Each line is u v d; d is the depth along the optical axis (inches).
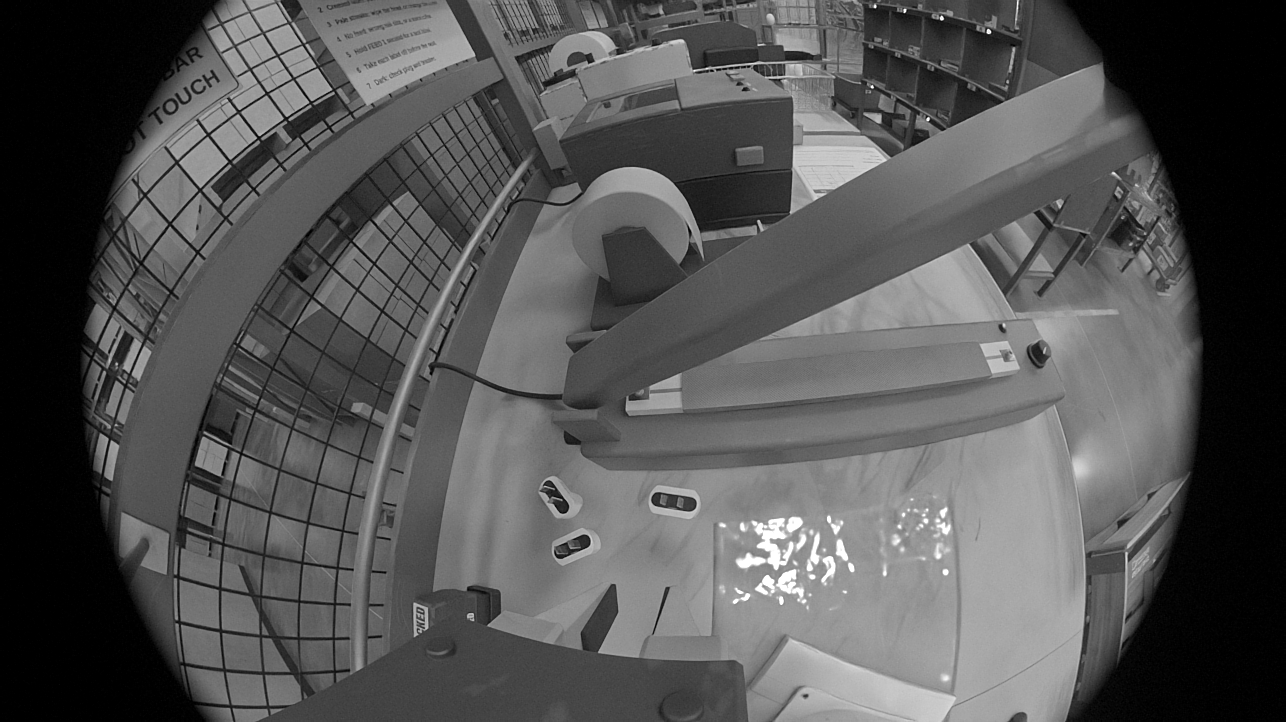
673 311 5.76
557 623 2.35
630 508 10.21
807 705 4.95
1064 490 4.55
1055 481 4.96
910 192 2.77
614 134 11.41
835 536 7.88
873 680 4.77
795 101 24.37
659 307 6.16
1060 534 3.94
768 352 8.91
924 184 2.62
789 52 133.01
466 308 15.00
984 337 6.72
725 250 13.71
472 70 12.37
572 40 18.87
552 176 23.64
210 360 3.15
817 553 7.81
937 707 3.19
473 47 12.93
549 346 14.94
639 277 12.05
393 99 11.37
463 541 11.00
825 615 6.73
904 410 6.83
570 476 11.36
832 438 7.21
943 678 3.89
